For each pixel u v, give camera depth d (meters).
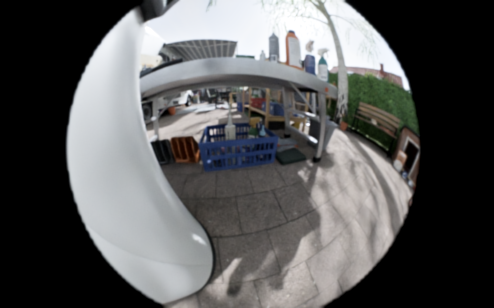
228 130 0.464
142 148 0.073
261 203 0.352
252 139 0.475
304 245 0.177
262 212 0.316
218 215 0.302
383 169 0.315
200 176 0.475
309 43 0.236
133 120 0.057
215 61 0.231
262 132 0.525
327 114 1.929
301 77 0.293
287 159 0.559
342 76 1.193
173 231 0.077
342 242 0.121
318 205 0.303
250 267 0.142
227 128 0.461
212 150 0.694
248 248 0.199
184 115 2.286
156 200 0.073
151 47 0.921
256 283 0.091
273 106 0.983
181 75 0.227
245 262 0.157
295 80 0.298
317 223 0.235
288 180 0.454
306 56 0.289
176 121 1.693
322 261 0.099
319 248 0.147
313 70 0.309
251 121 0.629
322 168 0.514
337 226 0.190
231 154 0.489
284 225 0.261
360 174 0.388
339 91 1.469
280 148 0.656
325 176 0.448
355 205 0.226
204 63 0.226
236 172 0.513
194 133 1.029
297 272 0.099
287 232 0.235
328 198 0.319
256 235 0.238
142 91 0.202
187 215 0.158
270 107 1.053
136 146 0.060
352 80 1.183
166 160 0.503
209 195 0.379
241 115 1.896
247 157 0.566
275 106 0.962
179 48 1.941
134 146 0.057
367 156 0.578
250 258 0.169
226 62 0.239
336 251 0.104
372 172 0.357
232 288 0.075
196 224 0.186
